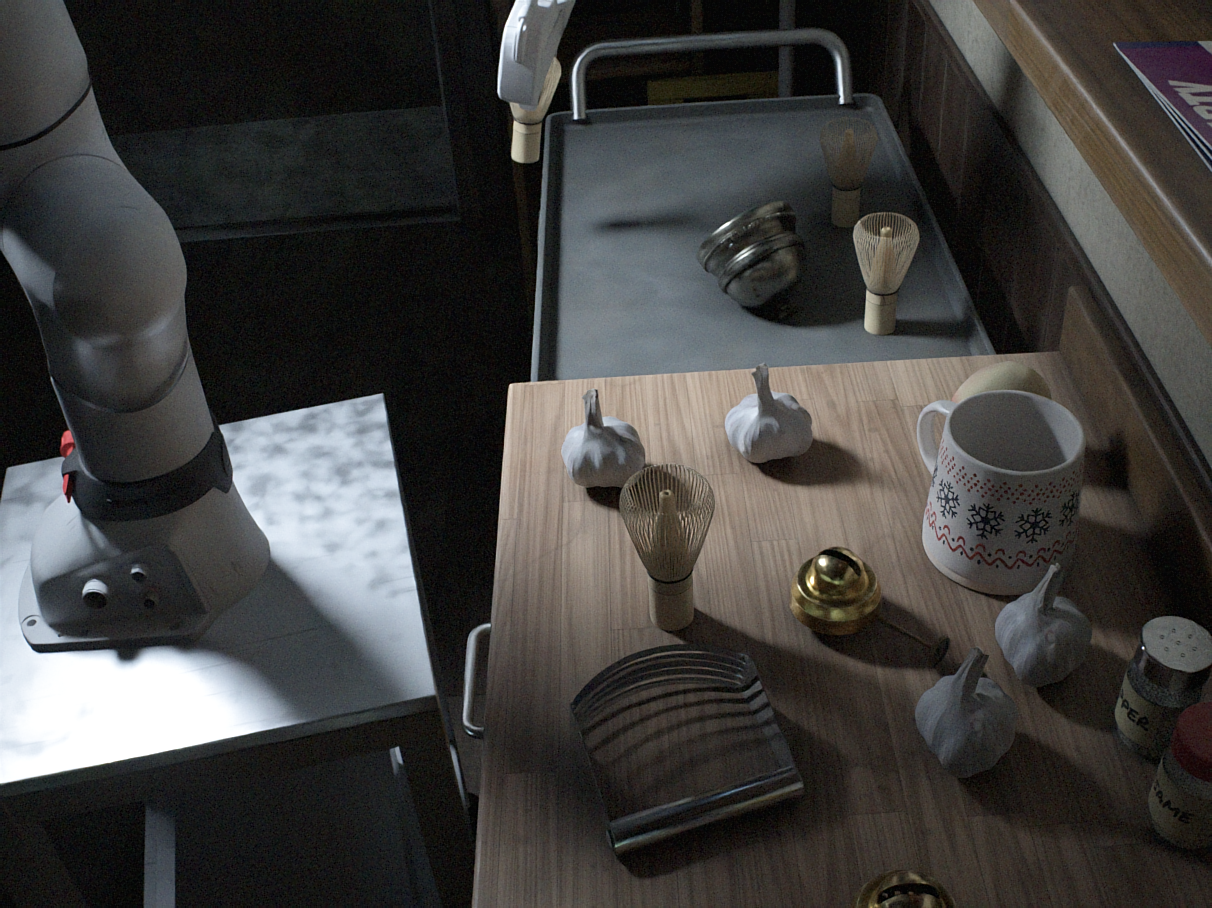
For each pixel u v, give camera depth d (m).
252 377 2.611
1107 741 0.732
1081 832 0.686
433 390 2.532
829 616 0.792
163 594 1.058
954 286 1.218
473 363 2.595
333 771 1.420
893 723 0.754
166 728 0.987
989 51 1.239
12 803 0.968
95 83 2.872
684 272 1.284
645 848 0.699
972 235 1.354
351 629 1.060
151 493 1.005
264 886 1.307
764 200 1.390
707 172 1.449
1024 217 1.166
